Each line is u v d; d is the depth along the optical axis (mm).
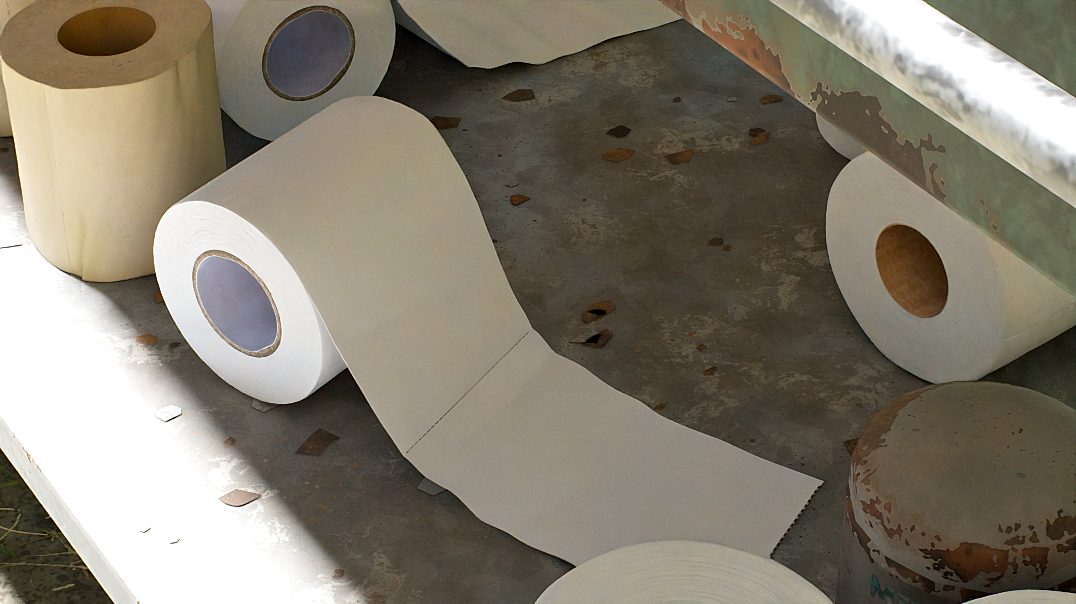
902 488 785
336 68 1155
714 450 973
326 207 960
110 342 1035
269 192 958
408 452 958
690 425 989
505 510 945
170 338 1037
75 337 1038
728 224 1106
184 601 906
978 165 385
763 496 952
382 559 925
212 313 996
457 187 1002
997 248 943
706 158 1150
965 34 319
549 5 1265
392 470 967
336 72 1153
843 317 1048
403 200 982
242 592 910
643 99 1193
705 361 1024
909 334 1004
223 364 1005
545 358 1020
